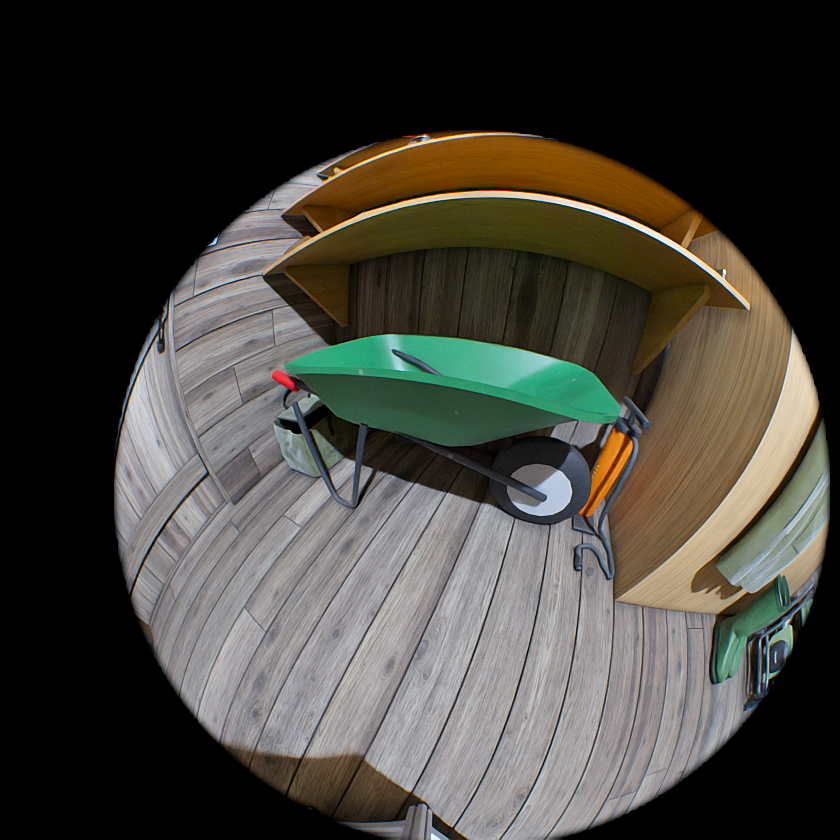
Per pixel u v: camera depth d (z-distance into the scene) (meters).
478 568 0.673
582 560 0.697
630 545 0.643
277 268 0.323
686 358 0.422
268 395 0.699
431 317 0.769
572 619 0.566
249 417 0.637
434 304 0.726
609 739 0.260
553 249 0.407
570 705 0.370
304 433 0.591
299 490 0.793
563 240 0.319
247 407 0.607
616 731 0.276
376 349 0.748
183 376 0.226
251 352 0.508
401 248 0.514
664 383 0.577
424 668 0.439
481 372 0.761
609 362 0.673
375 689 0.372
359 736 0.260
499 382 0.758
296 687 0.302
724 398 0.272
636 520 0.652
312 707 0.278
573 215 0.176
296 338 0.704
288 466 0.888
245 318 0.386
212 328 0.257
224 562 0.468
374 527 0.731
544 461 0.627
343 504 0.764
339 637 0.450
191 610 0.262
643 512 0.621
